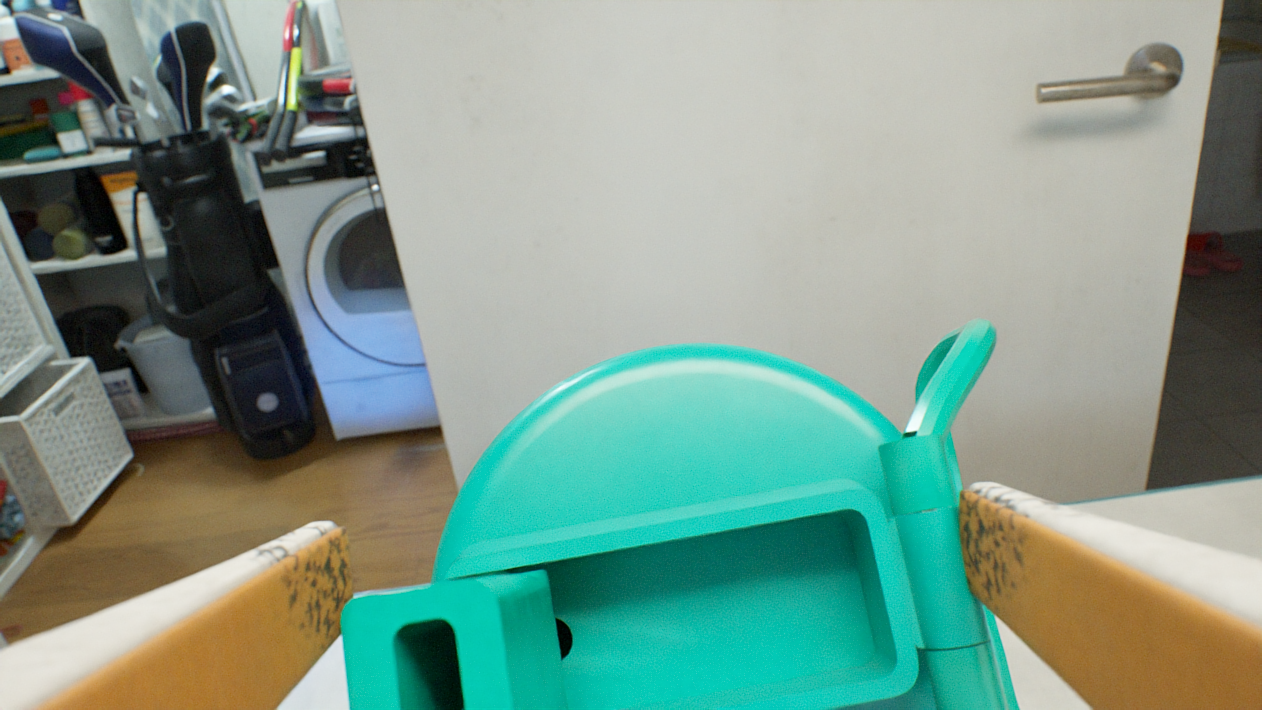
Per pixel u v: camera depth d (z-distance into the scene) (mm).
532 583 90
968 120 887
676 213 959
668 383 113
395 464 2372
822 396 112
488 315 1034
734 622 105
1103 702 65
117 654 57
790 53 873
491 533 110
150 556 2134
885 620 96
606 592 107
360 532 2122
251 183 2598
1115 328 974
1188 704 54
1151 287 949
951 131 894
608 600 106
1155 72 802
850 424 111
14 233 2261
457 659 87
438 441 2450
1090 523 73
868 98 886
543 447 112
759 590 106
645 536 97
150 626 62
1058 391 1015
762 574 106
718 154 925
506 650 69
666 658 105
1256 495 755
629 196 954
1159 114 868
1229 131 2878
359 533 2119
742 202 947
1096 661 66
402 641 72
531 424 113
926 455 97
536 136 933
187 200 2122
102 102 2109
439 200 975
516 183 959
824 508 97
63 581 2085
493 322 1038
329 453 2462
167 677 60
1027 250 943
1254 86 2815
